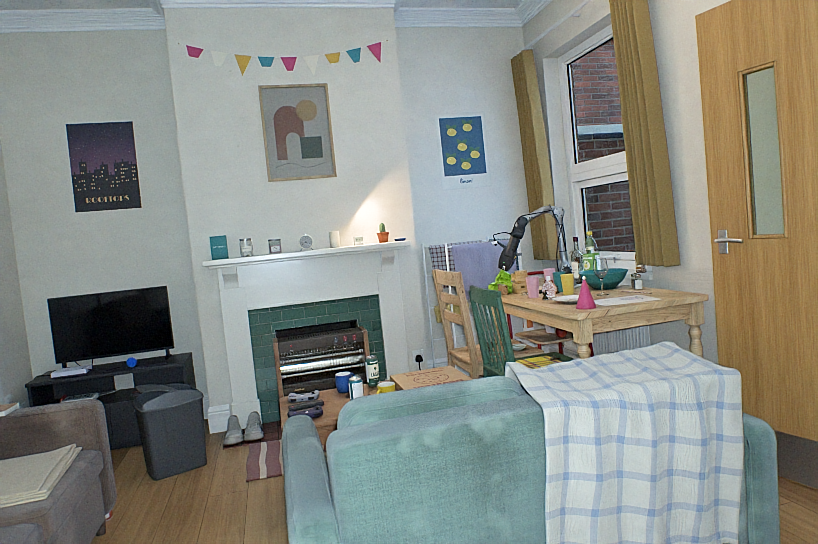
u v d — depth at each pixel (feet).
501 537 4.055
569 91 13.469
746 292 7.599
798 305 6.992
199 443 9.868
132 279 12.306
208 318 11.641
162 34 12.280
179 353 12.601
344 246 12.194
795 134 6.793
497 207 14.377
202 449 9.906
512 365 4.835
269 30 11.741
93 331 11.632
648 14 9.429
